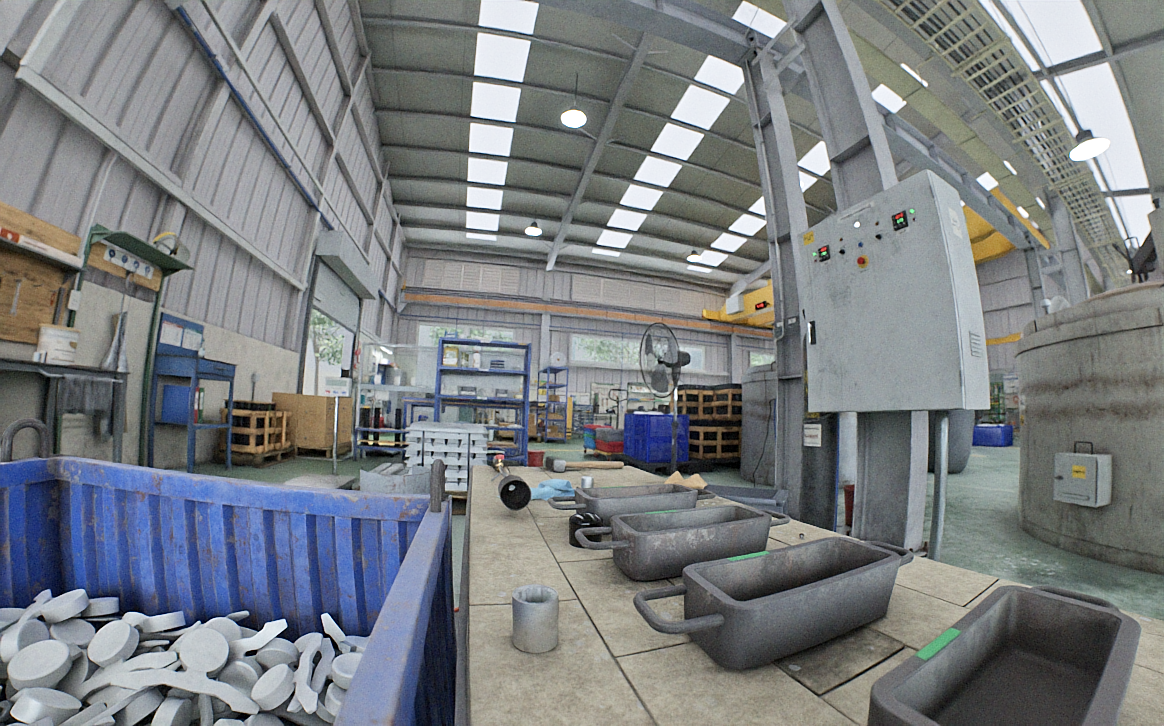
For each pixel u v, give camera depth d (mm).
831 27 2013
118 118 1521
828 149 2144
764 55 2753
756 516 518
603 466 1372
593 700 220
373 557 537
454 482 2694
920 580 350
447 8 5066
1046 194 4680
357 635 497
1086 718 75
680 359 3298
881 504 1798
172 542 425
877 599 284
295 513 493
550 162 9230
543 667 257
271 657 357
